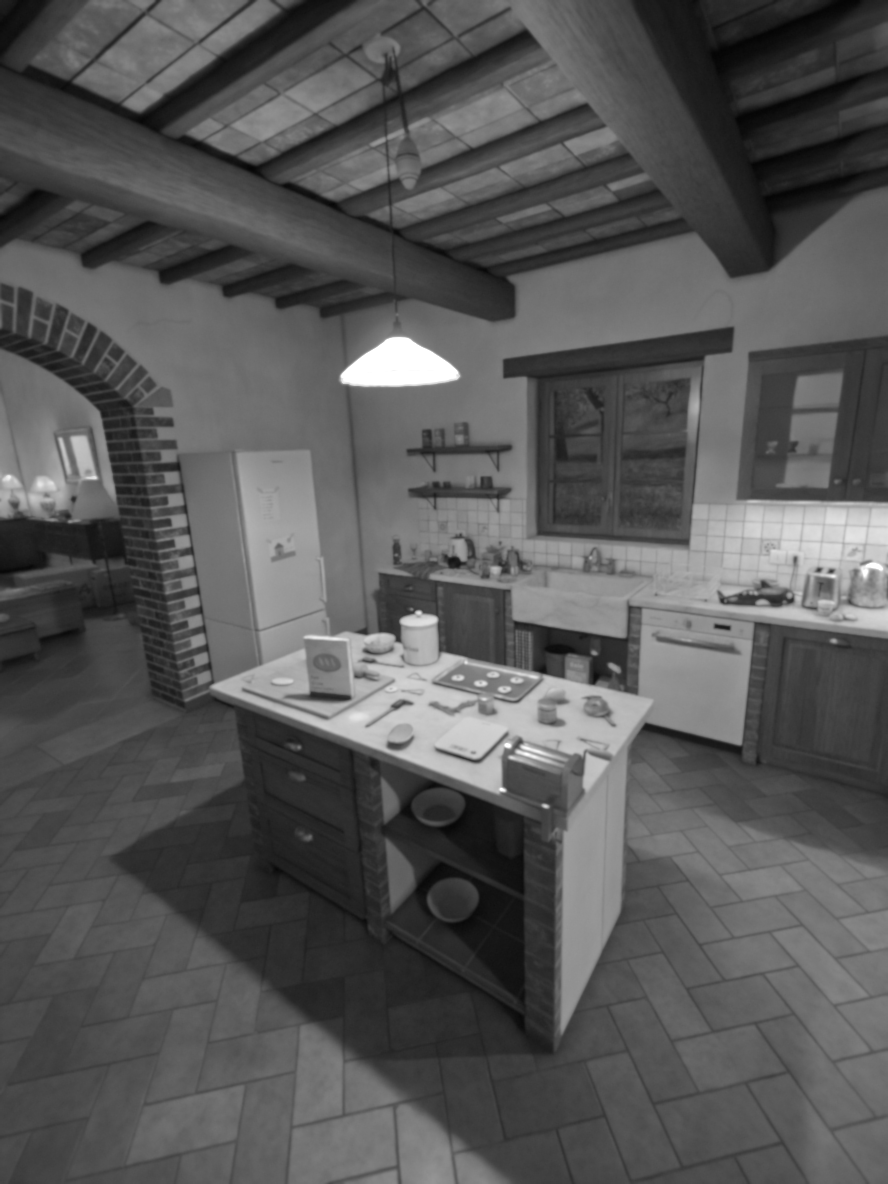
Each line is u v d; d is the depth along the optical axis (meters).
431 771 1.677
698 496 3.569
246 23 1.554
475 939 2.022
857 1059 1.691
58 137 1.695
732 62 1.725
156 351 3.650
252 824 2.504
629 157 2.339
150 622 4.095
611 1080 1.658
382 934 2.116
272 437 4.451
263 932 2.209
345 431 5.085
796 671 2.932
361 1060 1.737
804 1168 1.449
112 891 2.451
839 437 2.815
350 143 2.049
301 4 1.499
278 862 2.413
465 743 1.773
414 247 3.046
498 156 2.196
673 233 3.106
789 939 2.090
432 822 1.967
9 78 1.591
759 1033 1.770
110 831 2.842
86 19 1.526
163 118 1.906
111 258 3.137
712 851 2.539
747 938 2.100
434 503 4.749
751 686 3.090
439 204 2.761
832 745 2.914
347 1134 1.554
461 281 3.428
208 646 4.189
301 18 1.505
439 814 2.073
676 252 3.338
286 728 2.148
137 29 1.563
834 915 2.186
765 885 2.340
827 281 2.972
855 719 2.828
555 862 1.561
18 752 3.651
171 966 2.081
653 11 1.235
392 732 1.860
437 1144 1.524
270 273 3.668
